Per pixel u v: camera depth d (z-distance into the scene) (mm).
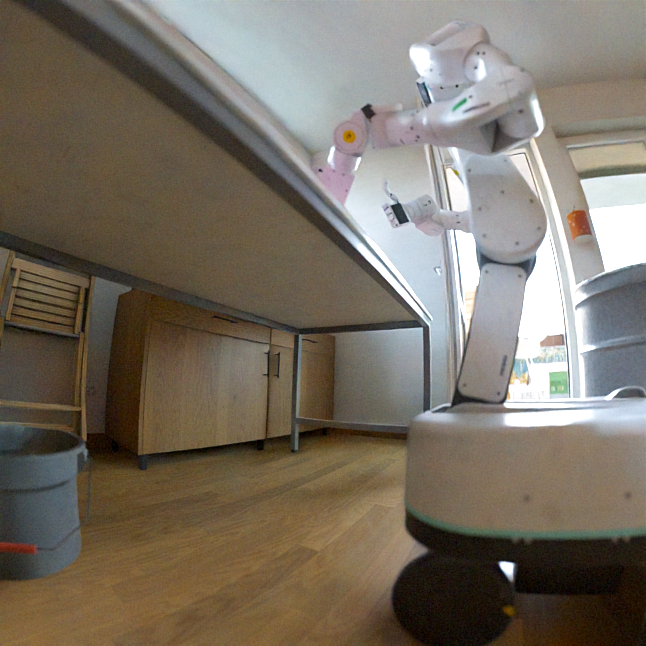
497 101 360
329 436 2279
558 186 1819
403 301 1039
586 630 230
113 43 175
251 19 1627
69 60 198
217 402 1415
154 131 337
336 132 591
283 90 2360
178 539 592
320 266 844
